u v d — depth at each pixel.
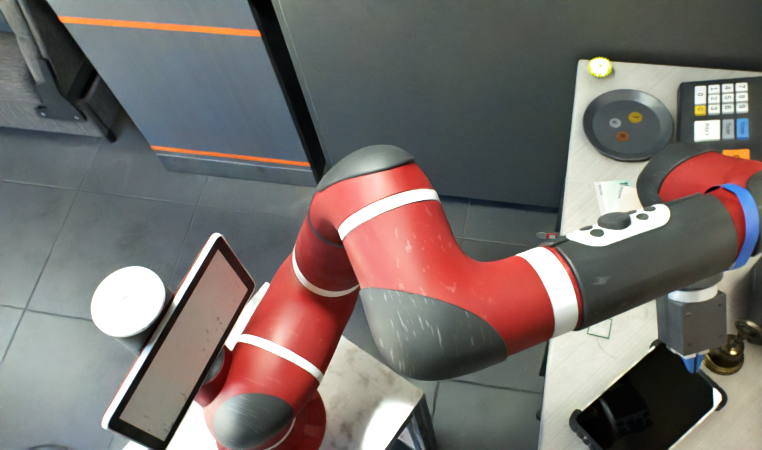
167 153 2.313
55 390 2.099
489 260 2.124
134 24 1.747
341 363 1.334
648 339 1.199
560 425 1.152
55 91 2.141
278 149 2.147
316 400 1.297
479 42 1.534
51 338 2.180
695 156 0.822
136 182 2.416
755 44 1.385
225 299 0.912
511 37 1.501
